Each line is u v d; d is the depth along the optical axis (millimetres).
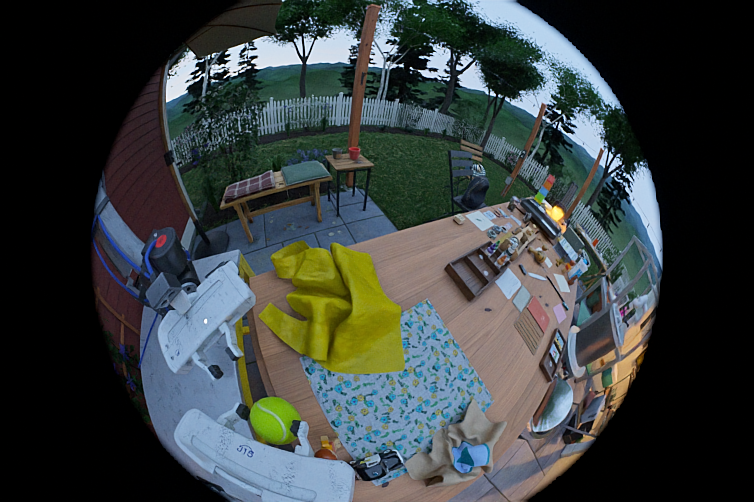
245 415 108
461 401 267
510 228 745
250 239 1324
